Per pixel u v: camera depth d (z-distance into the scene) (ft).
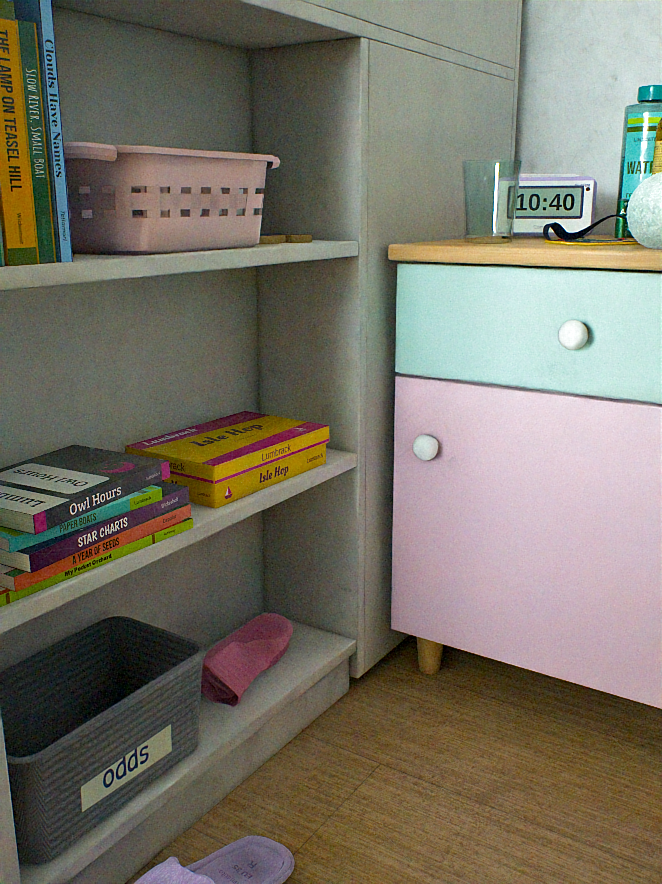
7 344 2.527
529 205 3.656
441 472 3.374
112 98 2.721
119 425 2.945
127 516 2.389
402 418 3.417
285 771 3.143
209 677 3.115
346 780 3.093
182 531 2.566
